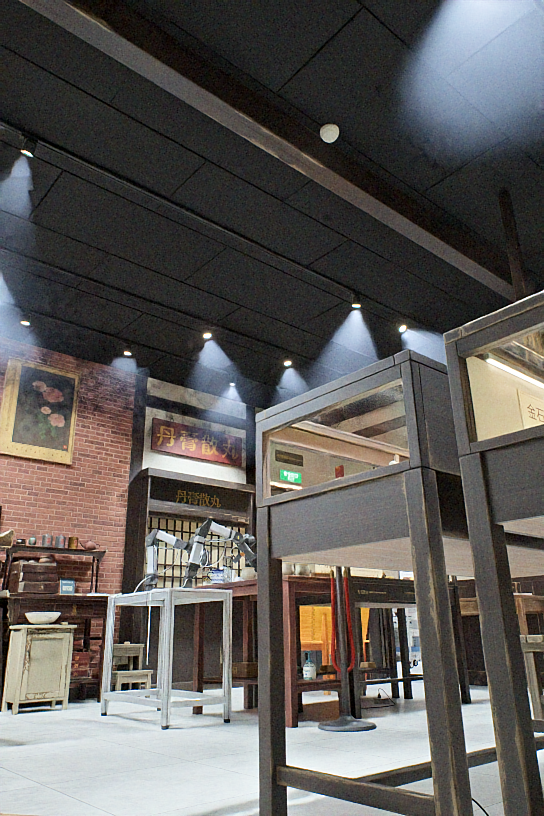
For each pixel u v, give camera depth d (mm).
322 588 3744
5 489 5220
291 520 1590
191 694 3913
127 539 5816
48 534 5255
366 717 3694
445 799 1107
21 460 5376
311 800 1856
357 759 2454
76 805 1846
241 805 1814
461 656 4414
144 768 2355
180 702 3435
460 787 1107
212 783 2094
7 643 4901
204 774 2233
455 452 1406
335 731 3169
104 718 3861
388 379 1429
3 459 5281
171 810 1774
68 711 4273
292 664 3431
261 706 1520
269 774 1450
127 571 5726
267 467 1732
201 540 3963
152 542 4337
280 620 1588
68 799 1917
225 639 3724
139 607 5604
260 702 1525
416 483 1305
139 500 6012
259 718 1516
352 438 1986
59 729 3420
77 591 5377
